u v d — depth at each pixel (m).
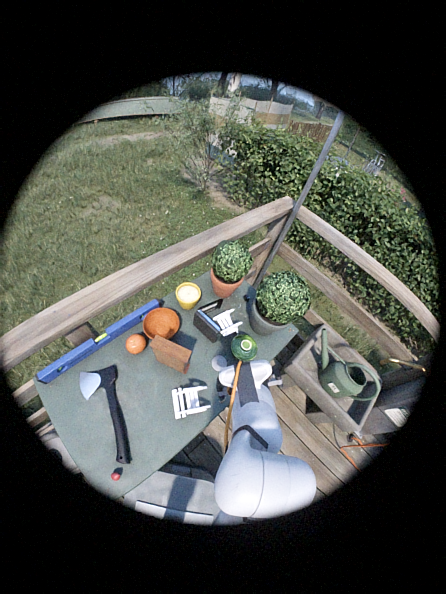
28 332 0.462
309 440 1.198
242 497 0.149
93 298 0.548
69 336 0.543
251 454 0.183
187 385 0.612
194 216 3.023
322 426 1.255
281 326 0.628
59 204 2.725
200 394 0.603
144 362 0.629
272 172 2.804
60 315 0.504
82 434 0.488
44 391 0.525
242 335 0.653
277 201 0.992
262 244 1.164
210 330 0.651
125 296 0.588
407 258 1.843
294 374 1.093
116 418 0.511
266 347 0.722
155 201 3.083
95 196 3.008
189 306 0.723
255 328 0.716
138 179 3.494
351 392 0.950
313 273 1.123
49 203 2.849
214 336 0.653
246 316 0.780
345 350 1.171
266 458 0.181
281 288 0.538
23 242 2.229
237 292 0.837
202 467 1.030
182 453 1.073
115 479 0.429
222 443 1.133
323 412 1.111
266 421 0.246
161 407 0.566
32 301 1.910
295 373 1.081
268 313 0.574
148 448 0.503
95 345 0.597
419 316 0.742
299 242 3.105
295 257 1.162
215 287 0.758
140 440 0.510
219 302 0.744
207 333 0.678
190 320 0.734
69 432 0.483
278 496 0.149
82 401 0.535
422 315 0.730
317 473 1.085
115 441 0.497
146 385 0.593
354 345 2.220
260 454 0.186
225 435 0.266
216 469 1.051
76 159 3.711
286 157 2.234
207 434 1.149
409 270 2.061
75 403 0.528
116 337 0.655
